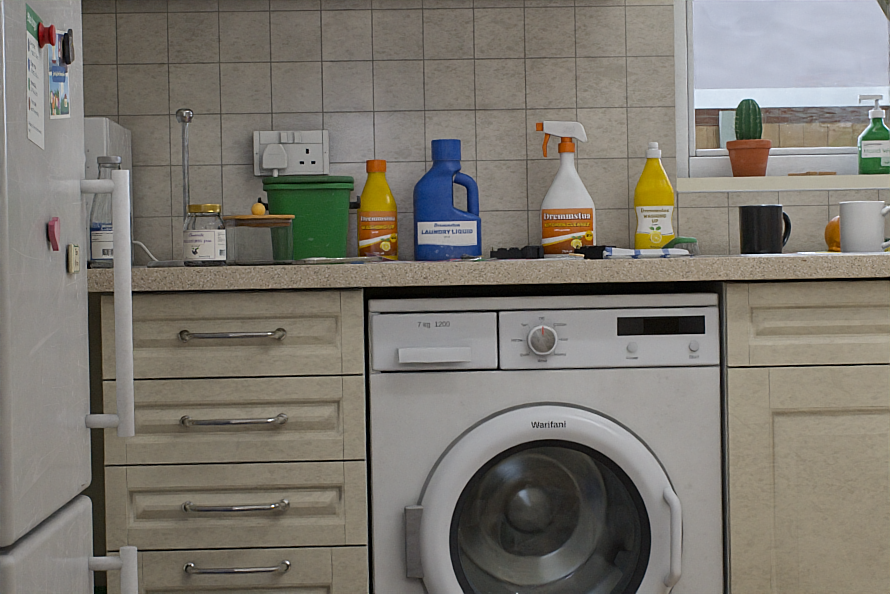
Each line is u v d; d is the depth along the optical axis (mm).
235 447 3272
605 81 3857
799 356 3303
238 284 3228
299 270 3231
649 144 3767
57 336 2290
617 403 3311
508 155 3853
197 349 3275
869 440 3310
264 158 3778
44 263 2211
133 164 3828
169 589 3275
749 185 3880
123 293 2487
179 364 3267
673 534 3228
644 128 3861
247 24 3831
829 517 3310
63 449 2317
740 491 3302
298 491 3285
